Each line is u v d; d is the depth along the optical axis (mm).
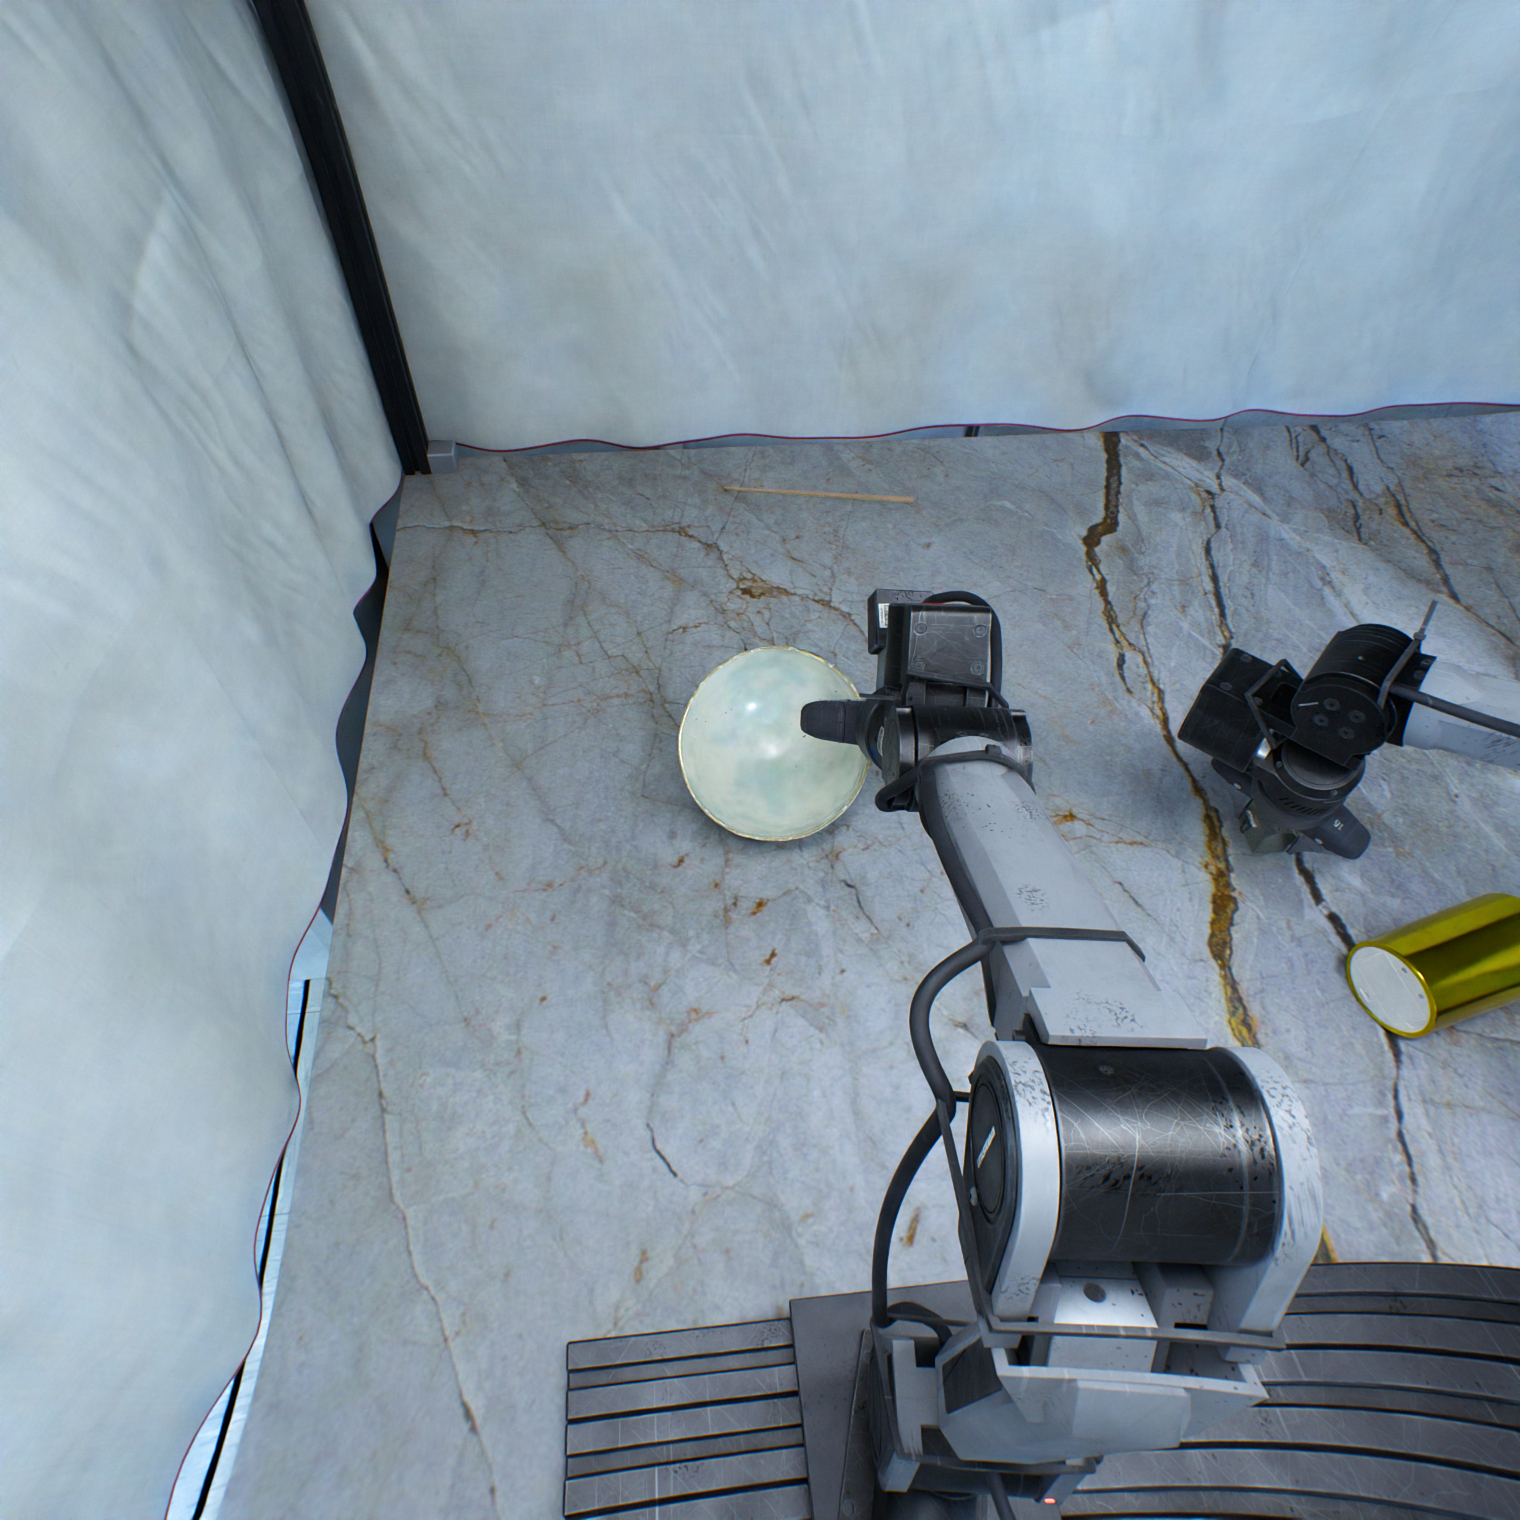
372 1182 702
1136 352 1180
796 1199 704
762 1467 581
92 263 562
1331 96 969
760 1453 584
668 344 1102
